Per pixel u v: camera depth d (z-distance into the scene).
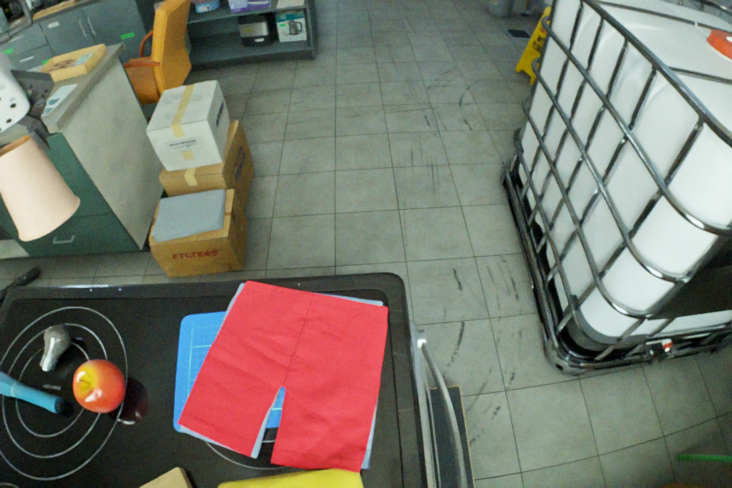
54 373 0.490
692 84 0.773
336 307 0.551
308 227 2.006
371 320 0.539
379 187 2.168
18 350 0.511
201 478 0.413
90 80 1.357
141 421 0.455
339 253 1.899
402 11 3.857
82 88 1.313
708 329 1.193
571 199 1.369
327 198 2.129
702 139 0.704
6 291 1.733
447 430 1.263
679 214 0.765
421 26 3.576
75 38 2.660
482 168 2.245
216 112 1.765
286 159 2.346
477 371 1.510
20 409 0.448
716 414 1.263
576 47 1.217
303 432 0.444
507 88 2.813
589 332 1.237
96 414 0.456
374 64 3.069
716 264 0.802
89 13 2.518
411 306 1.709
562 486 1.195
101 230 1.661
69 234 1.667
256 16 2.937
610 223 1.103
